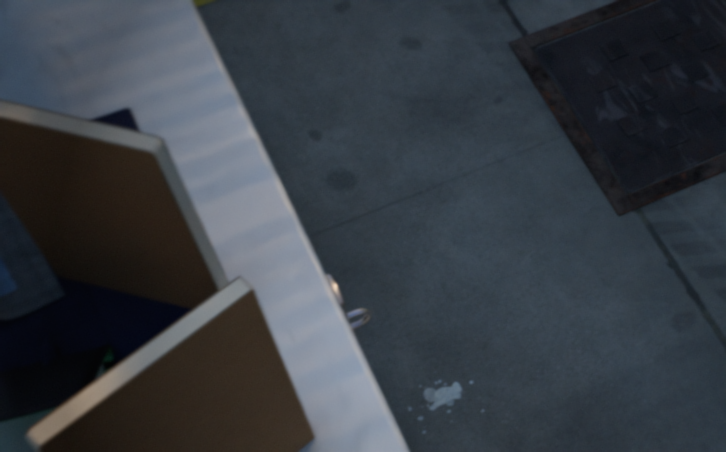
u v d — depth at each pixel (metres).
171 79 1.149
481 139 1.824
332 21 1.949
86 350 0.993
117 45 1.171
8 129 0.862
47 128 0.846
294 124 1.843
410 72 1.893
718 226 1.737
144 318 1.012
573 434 1.574
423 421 1.586
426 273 1.703
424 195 1.772
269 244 1.053
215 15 1.957
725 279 1.692
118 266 0.990
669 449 1.561
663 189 1.769
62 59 1.162
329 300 1.023
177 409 0.802
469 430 1.579
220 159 1.100
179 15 1.190
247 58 1.911
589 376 1.617
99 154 0.856
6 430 0.958
